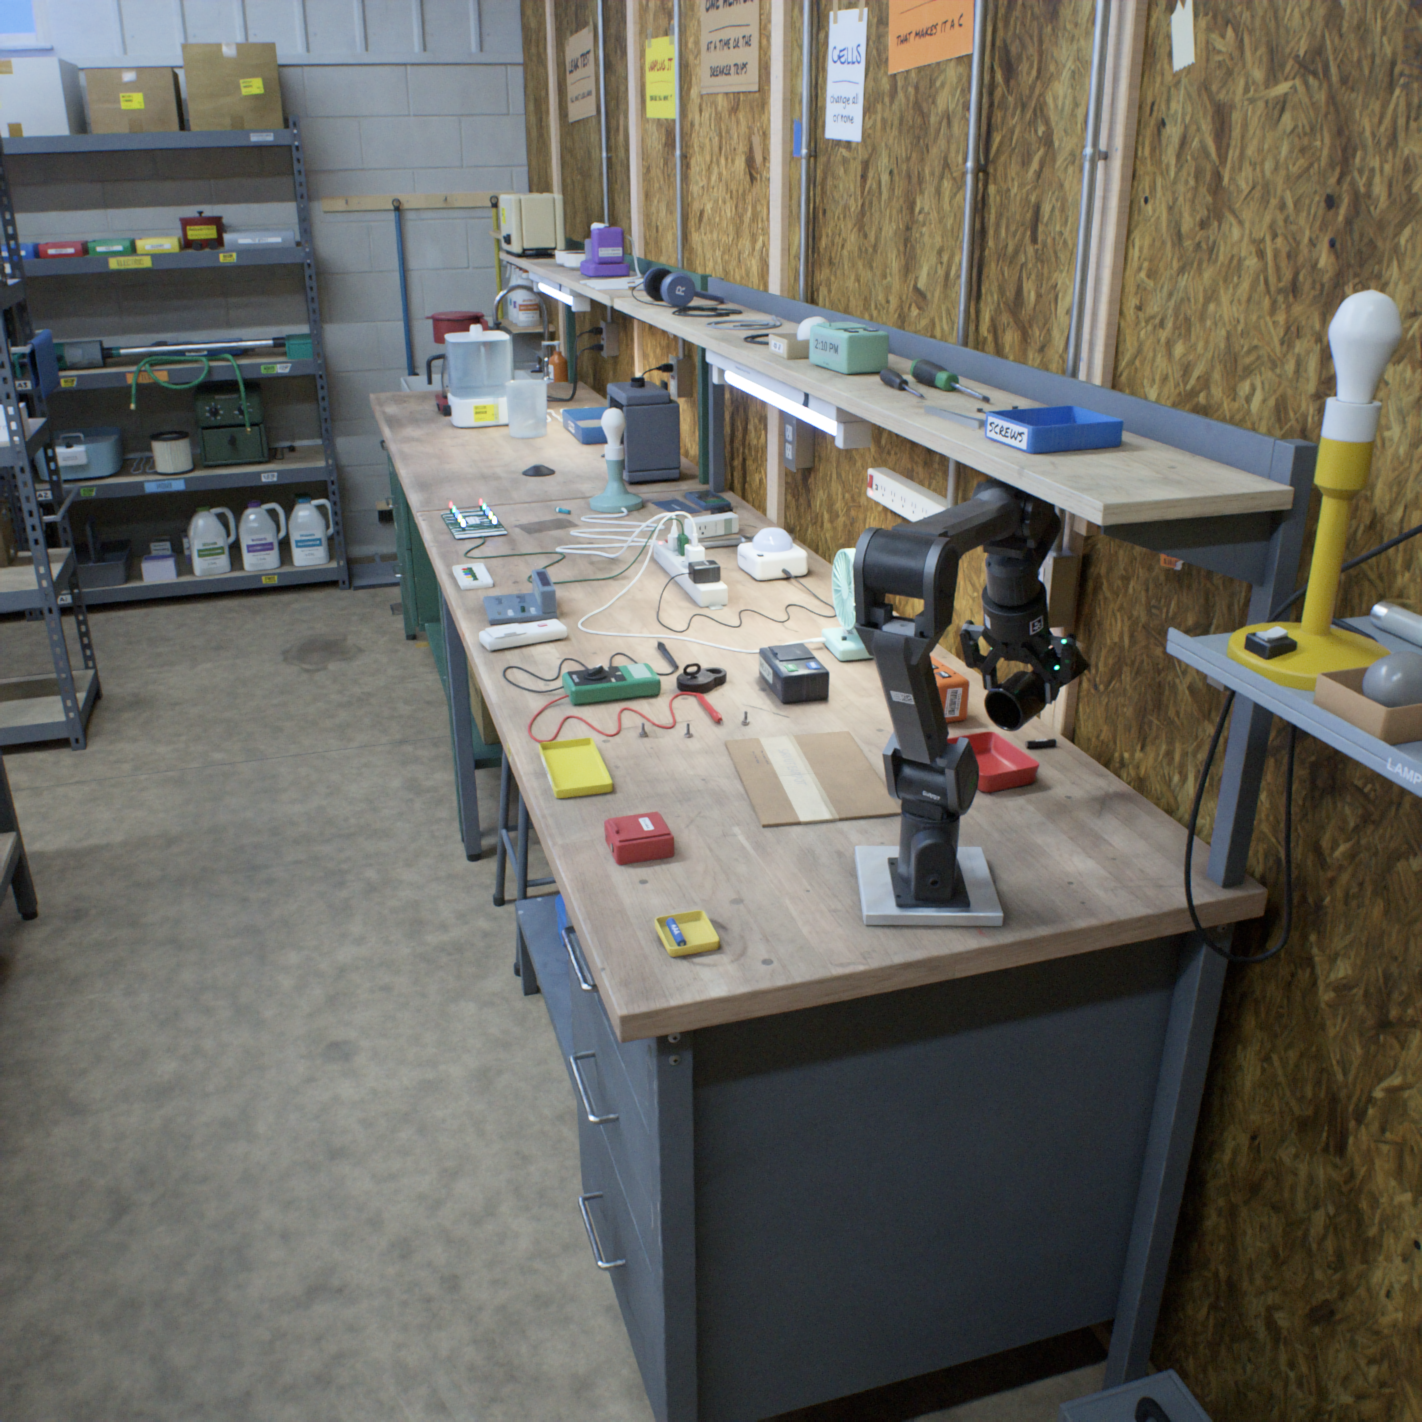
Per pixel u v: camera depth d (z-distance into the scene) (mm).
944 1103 1513
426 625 4339
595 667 1982
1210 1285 1713
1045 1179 1616
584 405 4271
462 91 5269
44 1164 2317
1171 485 1279
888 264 2286
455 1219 2206
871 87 2259
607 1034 1587
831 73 2407
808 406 1922
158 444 5053
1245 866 1458
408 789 3715
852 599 2153
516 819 3545
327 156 5213
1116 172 1594
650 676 1982
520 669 2095
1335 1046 1435
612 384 3281
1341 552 1086
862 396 1744
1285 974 1504
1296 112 1317
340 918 3088
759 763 1760
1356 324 1005
